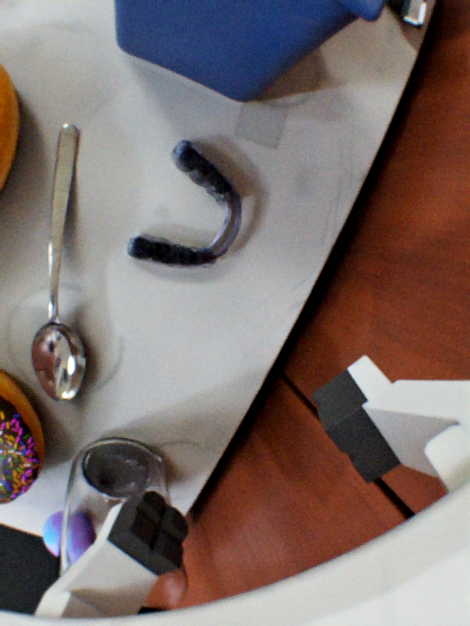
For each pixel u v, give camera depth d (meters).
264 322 0.186
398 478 0.120
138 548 0.064
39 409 0.161
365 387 0.055
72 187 0.136
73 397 0.165
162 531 0.072
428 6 0.150
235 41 0.090
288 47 0.084
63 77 0.118
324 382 0.189
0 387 0.131
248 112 0.149
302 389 0.205
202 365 0.183
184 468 0.201
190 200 0.155
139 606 0.058
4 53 0.101
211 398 0.191
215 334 0.179
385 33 0.152
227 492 0.231
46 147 0.126
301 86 0.152
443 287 0.137
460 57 0.154
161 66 0.125
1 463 0.134
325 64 0.151
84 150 0.133
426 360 0.133
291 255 0.179
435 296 0.140
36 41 0.105
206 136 0.147
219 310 0.176
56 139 0.127
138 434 0.184
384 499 0.122
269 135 0.156
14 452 0.133
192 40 0.096
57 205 0.132
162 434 0.188
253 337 0.187
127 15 0.085
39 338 0.144
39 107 0.119
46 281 0.145
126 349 0.167
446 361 0.123
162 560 0.065
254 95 0.132
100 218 0.145
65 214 0.134
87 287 0.152
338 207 0.179
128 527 0.064
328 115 0.161
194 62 0.113
